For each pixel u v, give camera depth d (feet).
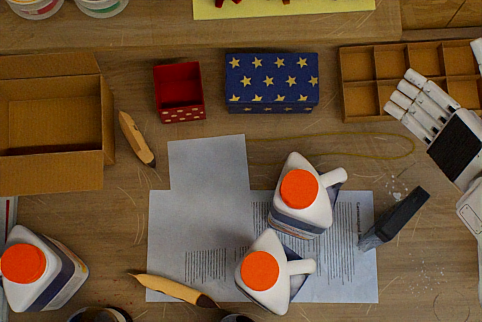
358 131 4.005
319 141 3.992
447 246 3.845
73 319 3.056
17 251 2.930
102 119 3.654
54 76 4.095
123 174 3.951
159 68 3.839
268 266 2.905
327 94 4.060
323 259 3.826
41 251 3.010
